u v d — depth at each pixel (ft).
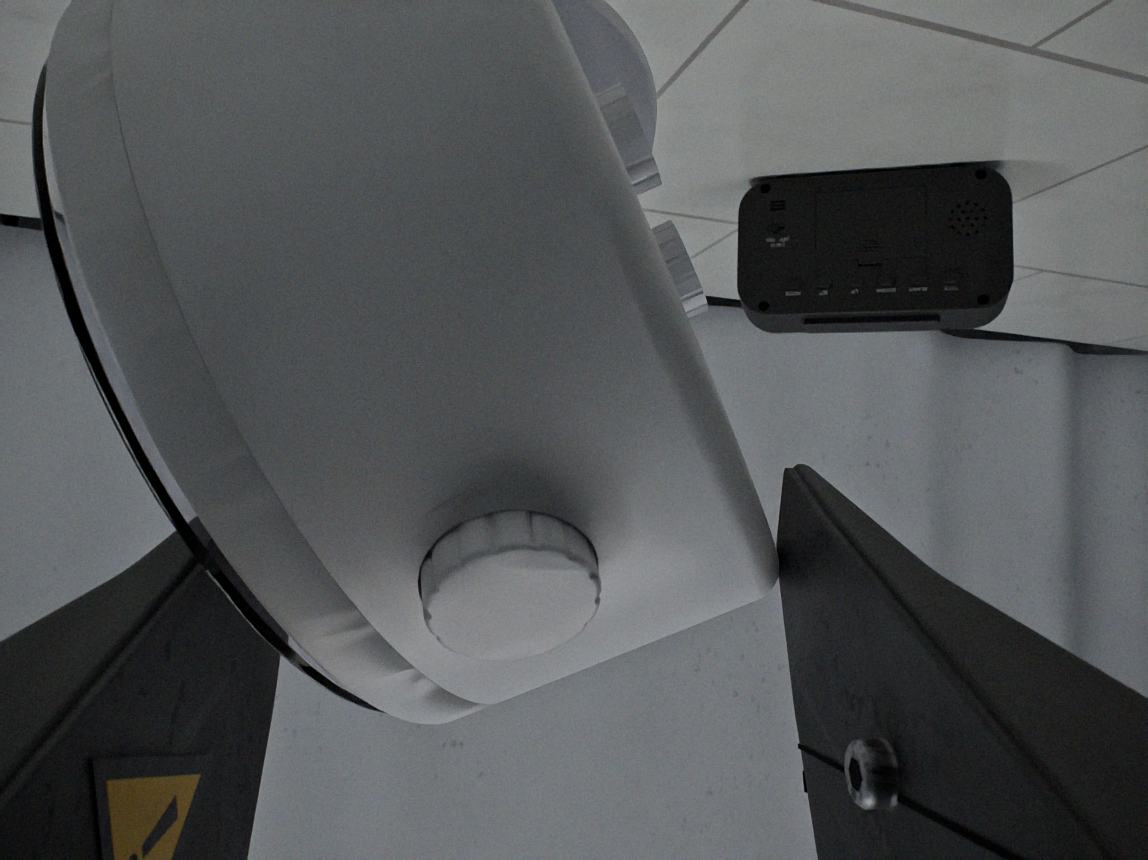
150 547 2.024
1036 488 2.767
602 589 0.289
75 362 2.071
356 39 0.243
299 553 0.262
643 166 0.355
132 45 0.264
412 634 0.285
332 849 2.079
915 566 0.280
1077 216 1.720
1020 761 0.199
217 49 0.253
